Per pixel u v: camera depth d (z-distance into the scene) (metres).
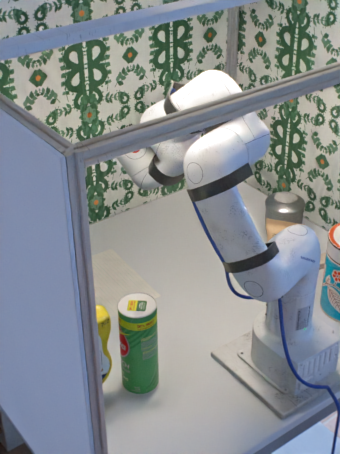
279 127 1.717
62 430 0.985
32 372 1.013
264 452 1.214
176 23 1.628
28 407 1.094
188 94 1.141
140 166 1.288
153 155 1.290
